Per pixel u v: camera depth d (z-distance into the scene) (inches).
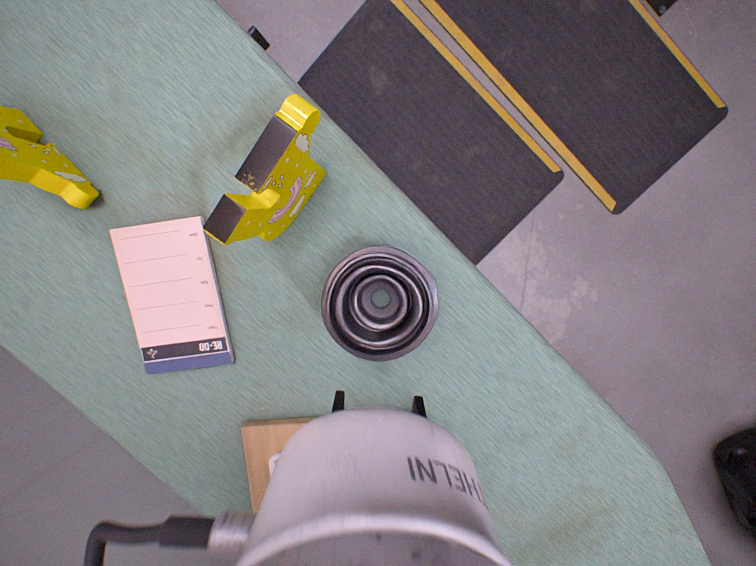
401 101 43.93
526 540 13.61
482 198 45.52
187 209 11.95
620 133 43.88
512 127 44.13
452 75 43.29
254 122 11.46
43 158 10.77
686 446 50.62
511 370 12.55
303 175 9.83
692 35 42.36
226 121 11.47
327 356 12.64
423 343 12.48
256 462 12.81
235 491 13.59
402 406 12.87
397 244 11.96
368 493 3.41
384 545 2.49
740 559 53.24
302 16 43.10
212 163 11.69
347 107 44.20
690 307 47.48
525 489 13.27
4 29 11.21
